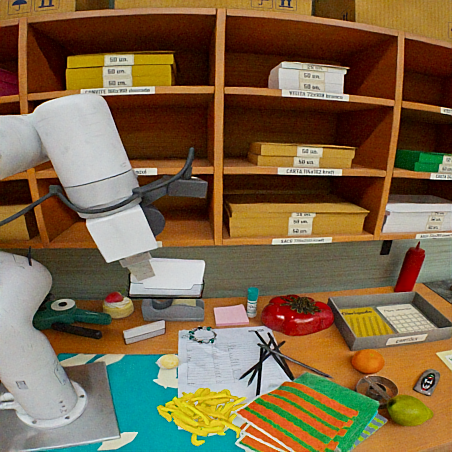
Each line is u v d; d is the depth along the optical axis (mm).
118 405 455
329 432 371
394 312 741
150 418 432
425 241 879
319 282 891
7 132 219
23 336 327
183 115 652
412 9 405
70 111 247
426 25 418
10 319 309
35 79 416
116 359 577
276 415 417
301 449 358
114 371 541
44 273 419
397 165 588
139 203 344
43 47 419
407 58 539
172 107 642
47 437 358
